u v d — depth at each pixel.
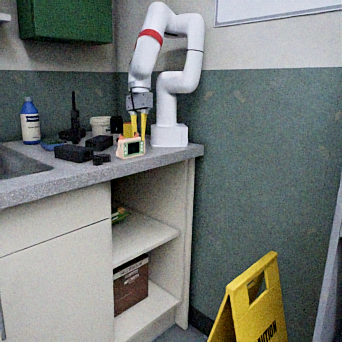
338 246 0.642
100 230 0.992
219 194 1.246
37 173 0.857
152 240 1.270
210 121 1.218
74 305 0.977
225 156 1.194
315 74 0.914
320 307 0.679
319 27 0.886
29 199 0.763
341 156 0.901
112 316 1.107
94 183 0.891
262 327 0.954
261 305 0.957
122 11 1.483
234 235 1.227
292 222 1.043
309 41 0.911
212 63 1.166
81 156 0.956
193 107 1.268
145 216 1.492
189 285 1.467
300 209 1.015
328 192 0.943
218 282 1.330
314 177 0.966
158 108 1.191
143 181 1.480
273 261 1.016
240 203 1.181
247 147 1.119
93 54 1.488
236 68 1.097
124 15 1.478
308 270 1.031
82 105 1.499
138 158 1.020
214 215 1.284
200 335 1.443
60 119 1.433
